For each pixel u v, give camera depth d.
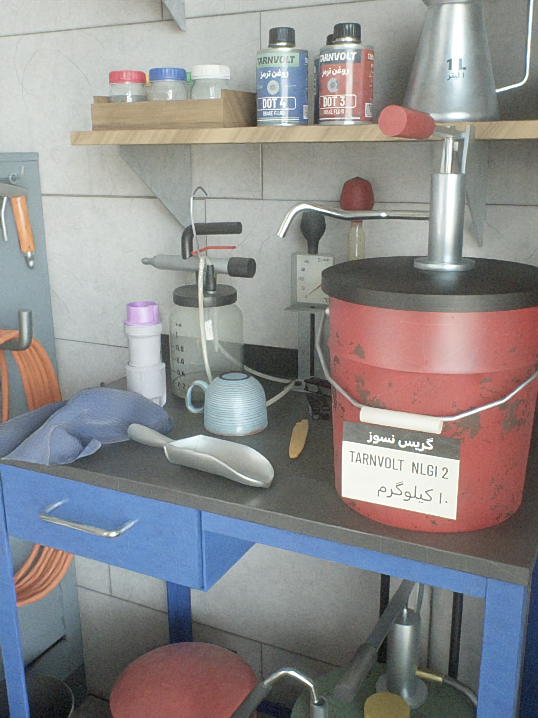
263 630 1.487
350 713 1.124
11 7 1.384
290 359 1.289
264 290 1.295
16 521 1.026
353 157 1.165
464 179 0.790
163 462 0.951
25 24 1.379
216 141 1.012
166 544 0.912
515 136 0.843
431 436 0.726
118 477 0.910
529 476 0.900
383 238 1.177
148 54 1.280
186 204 1.292
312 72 1.160
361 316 0.741
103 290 1.453
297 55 0.991
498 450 0.752
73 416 0.963
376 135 0.913
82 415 0.997
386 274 0.782
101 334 1.483
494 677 0.756
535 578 1.189
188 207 1.298
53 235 1.475
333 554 0.810
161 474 0.916
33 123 1.427
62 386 1.566
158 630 1.620
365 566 0.796
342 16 1.119
